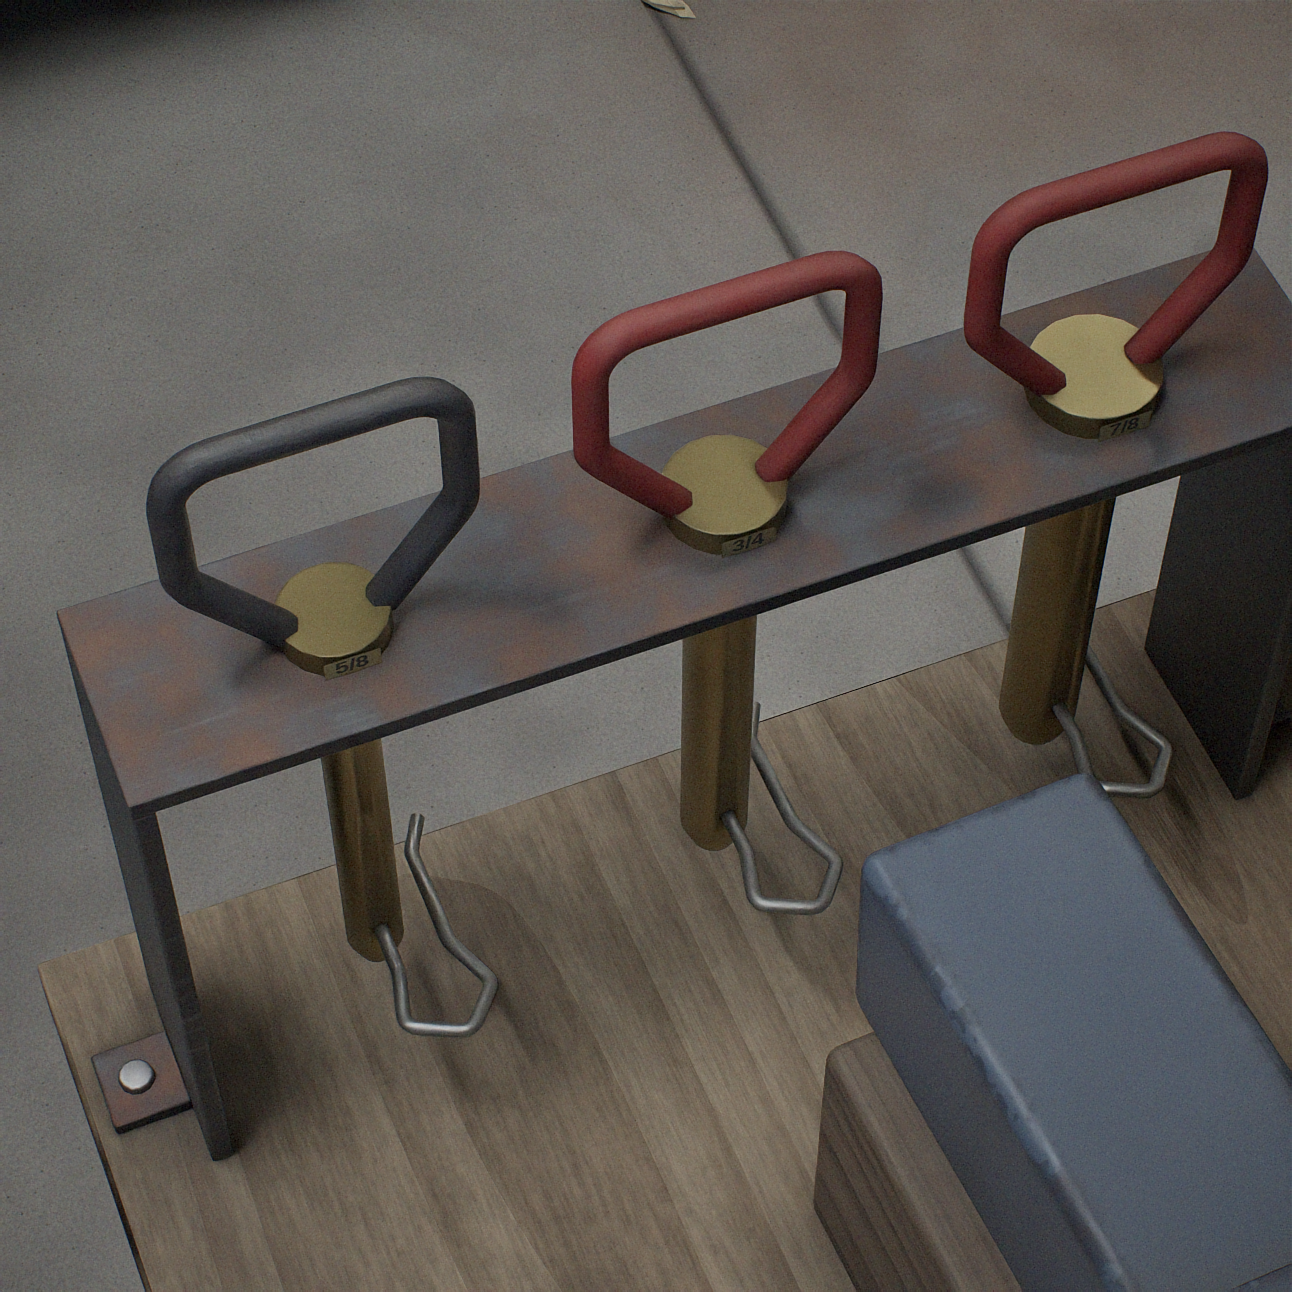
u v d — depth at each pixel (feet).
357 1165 2.963
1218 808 3.182
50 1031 6.384
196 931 3.103
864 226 7.595
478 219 7.607
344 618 2.549
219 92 7.841
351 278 7.502
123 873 2.871
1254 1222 2.359
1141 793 2.982
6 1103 6.294
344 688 2.543
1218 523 3.014
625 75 7.875
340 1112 2.994
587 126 7.778
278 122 7.785
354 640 2.537
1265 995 3.064
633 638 2.570
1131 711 3.032
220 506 7.124
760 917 3.112
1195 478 3.032
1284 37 7.949
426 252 7.548
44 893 6.563
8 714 6.811
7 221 7.603
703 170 7.696
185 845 6.628
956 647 6.910
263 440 2.353
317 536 2.627
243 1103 2.999
